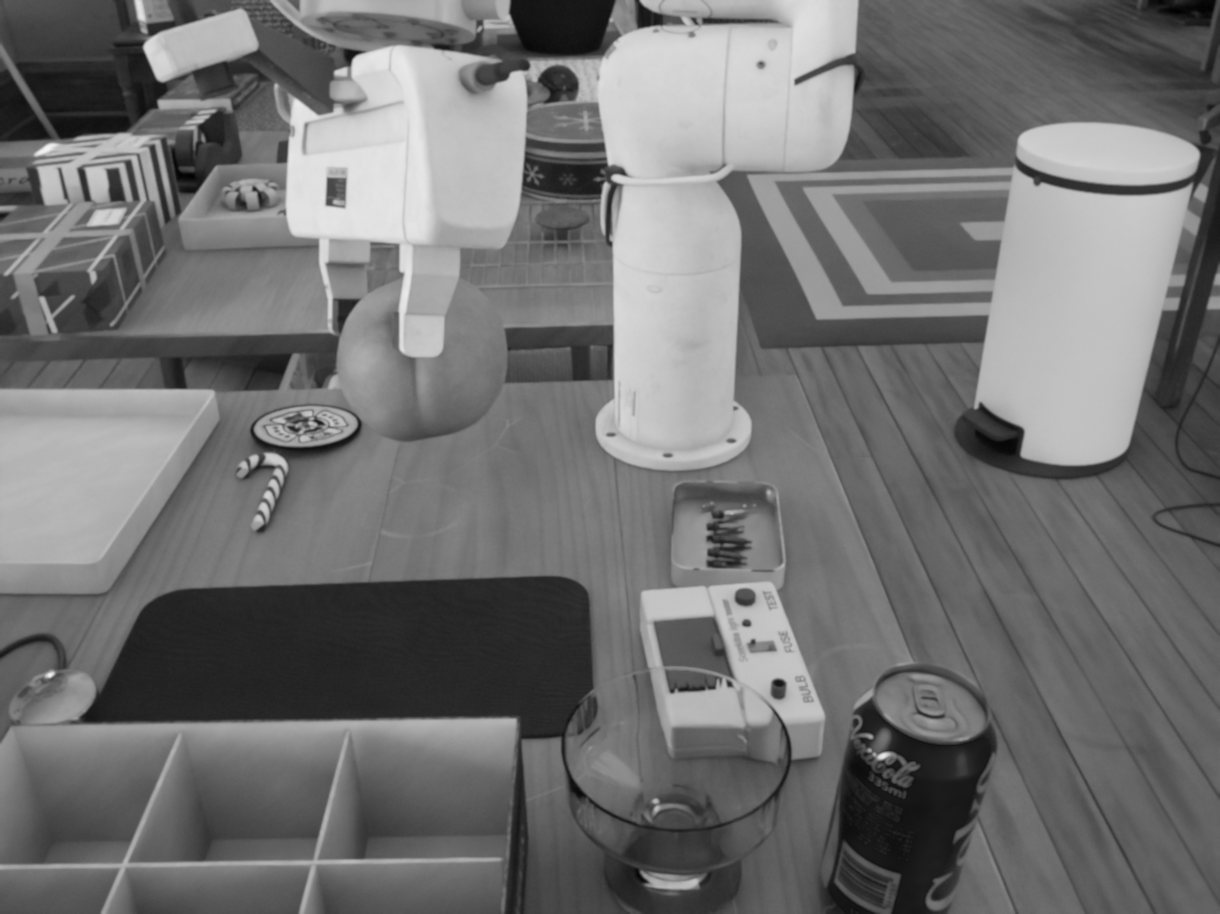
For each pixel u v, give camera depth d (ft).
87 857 1.924
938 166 13.094
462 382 1.708
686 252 2.728
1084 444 7.363
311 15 1.617
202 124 5.054
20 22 14.945
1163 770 5.266
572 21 6.804
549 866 1.910
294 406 3.271
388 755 1.860
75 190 4.100
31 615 2.495
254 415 3.256
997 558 6.680
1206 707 5.613
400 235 1.529
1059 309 6.978
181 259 4.119
